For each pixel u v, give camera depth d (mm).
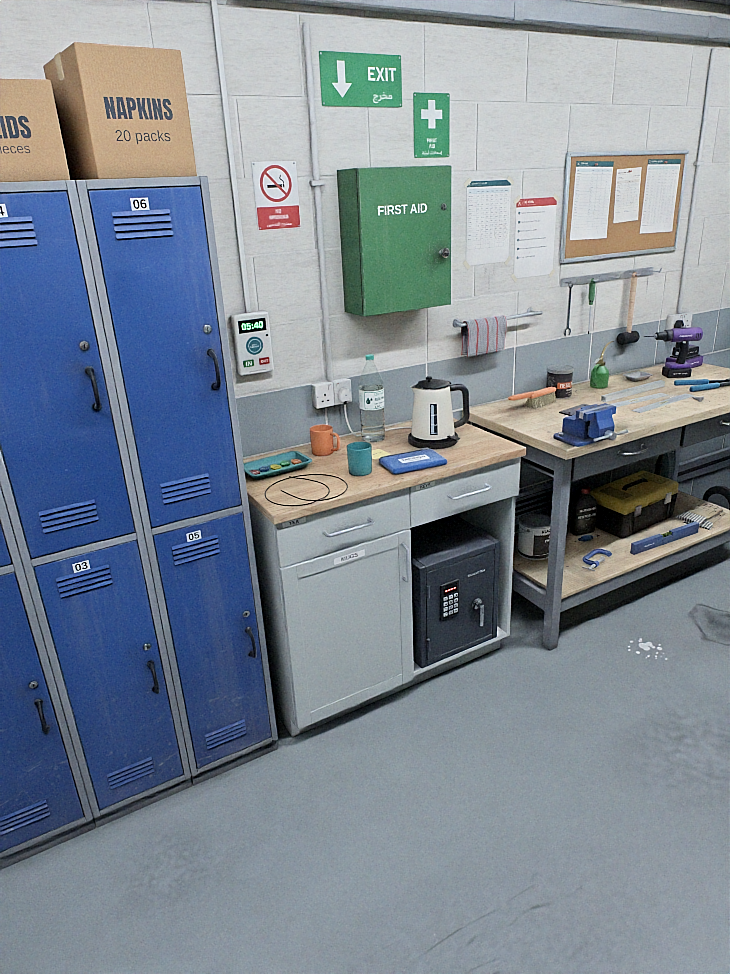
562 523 2546
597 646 2776
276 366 2355
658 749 2261
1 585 1691
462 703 2504
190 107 1965
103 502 1752
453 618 2528
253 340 2250
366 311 2293
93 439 1689
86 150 1568
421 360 2650
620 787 2126
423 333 2614
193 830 2049
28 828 1945
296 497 2067
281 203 2181
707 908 1762
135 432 1735
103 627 1862
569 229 2796
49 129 1487
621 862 1892
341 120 2195
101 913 1822
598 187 2800
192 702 2087
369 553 2199
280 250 2232
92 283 1576
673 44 2773
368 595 2258
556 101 2578
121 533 1802
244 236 2159
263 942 1732
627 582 2899
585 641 2810
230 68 1985
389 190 2195
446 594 2456
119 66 1510
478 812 2064
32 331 1546
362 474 2200
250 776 2231
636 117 2795
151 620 1928
